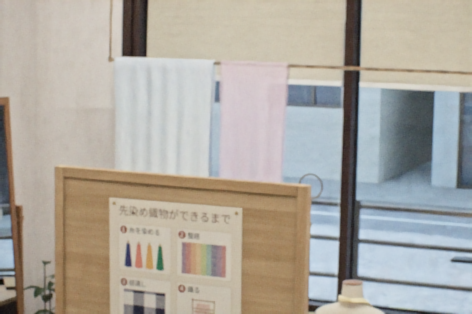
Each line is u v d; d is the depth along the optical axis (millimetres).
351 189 5631
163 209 3249
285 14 5697
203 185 3185
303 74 5686
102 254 3346
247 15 5778
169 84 5592
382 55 5516
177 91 5596
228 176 5523
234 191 3158
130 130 5717
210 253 3204
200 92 5535
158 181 3240
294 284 3113
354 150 5636
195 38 5902
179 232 3236
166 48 5973
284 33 5706
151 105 5632
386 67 5514
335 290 5689
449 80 5397
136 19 5970
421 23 5426
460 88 5371
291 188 3082
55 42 6180
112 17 6025
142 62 5693
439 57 5406
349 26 5515
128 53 5991
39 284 6369
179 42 5940
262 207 3129
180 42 5938
